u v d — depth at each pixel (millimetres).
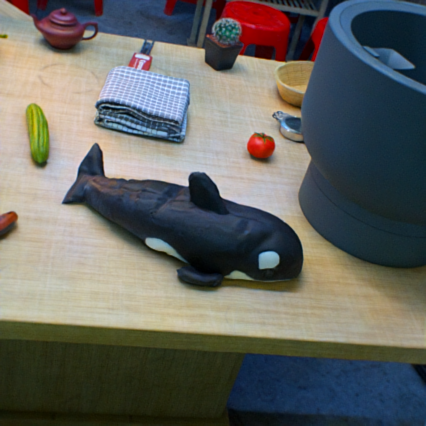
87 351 1380
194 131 1320
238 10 2722
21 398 1464
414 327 1006
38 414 1498
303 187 1188
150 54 1553
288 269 991
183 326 905
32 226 997
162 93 1288
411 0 3534
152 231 977
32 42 1469
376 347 965
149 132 1248
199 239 958
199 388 1506
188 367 1450
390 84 886
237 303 963
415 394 1885
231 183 1204
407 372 1945
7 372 1400
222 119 1383
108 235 1019
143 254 1002
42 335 875
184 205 973
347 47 933
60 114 1261
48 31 1428
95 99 1334
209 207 971
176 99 1286
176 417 1571
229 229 961
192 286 971
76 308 889
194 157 1245
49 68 1393
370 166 959
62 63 1423
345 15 1041
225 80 1531
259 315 954
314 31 2830
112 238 1015
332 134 992
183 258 982
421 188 945
